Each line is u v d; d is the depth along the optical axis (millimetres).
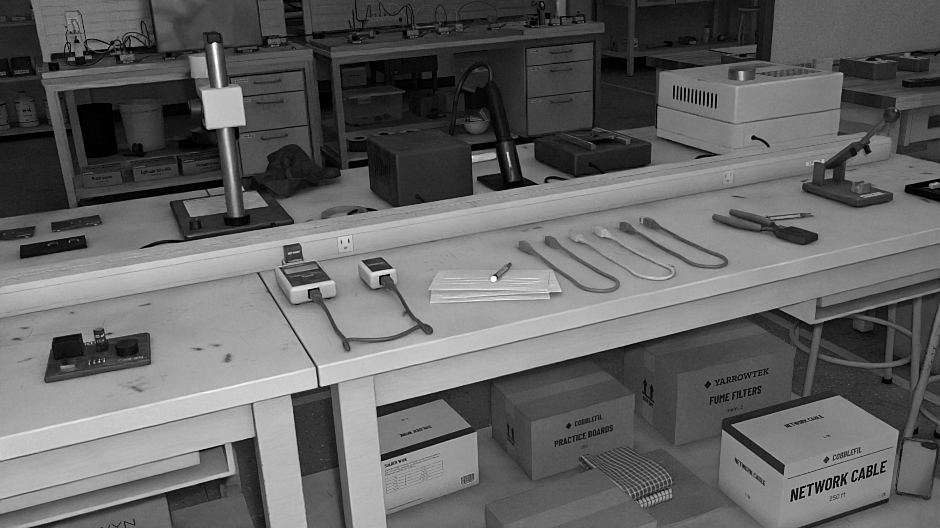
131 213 1790
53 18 4828
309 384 1103
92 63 4687
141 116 5470
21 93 7238
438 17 5704
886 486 1896
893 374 2863
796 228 1479
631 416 2112
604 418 2079
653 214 1630
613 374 2949
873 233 1478
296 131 5016
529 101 5553
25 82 7468
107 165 4940
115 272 1340
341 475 1242
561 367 2236
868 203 1617
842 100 3008
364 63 8539
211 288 1372
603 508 1680
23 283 1292
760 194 1722
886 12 3520
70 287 1320
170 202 1788
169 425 1087
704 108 2020
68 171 4596
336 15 5438
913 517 1864
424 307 1264
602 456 2022
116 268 1339
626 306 1269
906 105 2834
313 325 1221
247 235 1461
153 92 7908
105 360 1121
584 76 5657
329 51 4988
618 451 2036
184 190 5477
